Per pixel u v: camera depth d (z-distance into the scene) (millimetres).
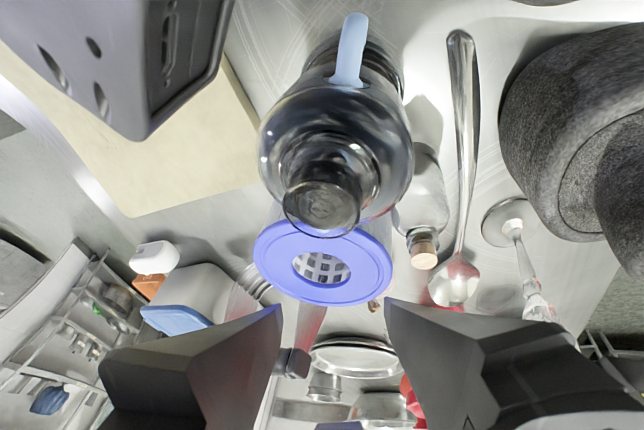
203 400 58
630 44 110
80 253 2426
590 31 135
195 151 248
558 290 320
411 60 181
